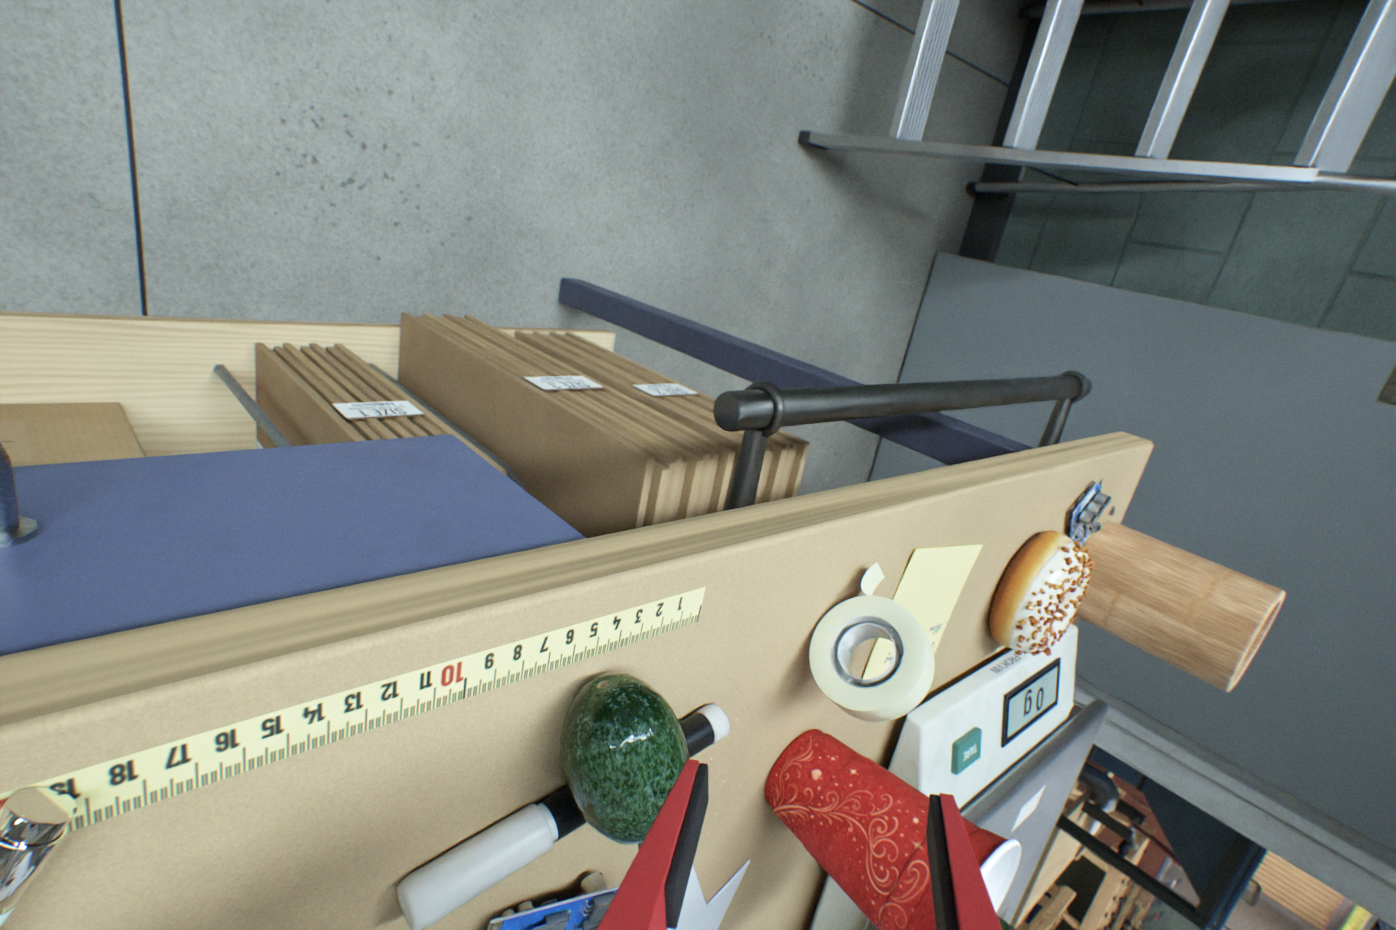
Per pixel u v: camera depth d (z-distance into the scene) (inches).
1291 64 59.37
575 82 44.21
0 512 9.48
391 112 38.26
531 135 43.65
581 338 41.44
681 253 54.59
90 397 28.93
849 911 18.80
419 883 9.25
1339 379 54.83
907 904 12.78
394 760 8.68
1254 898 83.07
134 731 6.60
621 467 24.01
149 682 6.72
